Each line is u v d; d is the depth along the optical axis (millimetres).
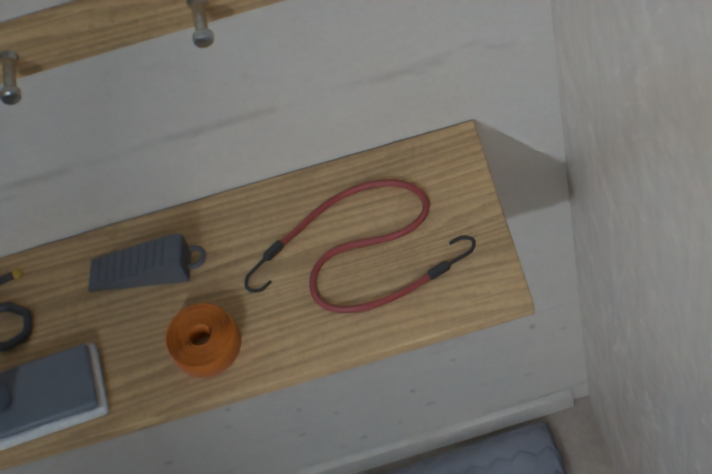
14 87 1255
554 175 1807
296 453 2245
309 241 1559
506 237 1555
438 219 1570
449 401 2264
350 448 2294
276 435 2168
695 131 981
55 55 1307
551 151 1759
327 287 1526
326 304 1505
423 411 2264
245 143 1545
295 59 1458
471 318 1500
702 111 941
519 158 1749
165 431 2041
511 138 1707
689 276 1160
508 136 1702
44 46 1292
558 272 2023
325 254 1540
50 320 1512
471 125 1641
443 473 2290
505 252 1544
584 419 2396
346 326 1499
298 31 1424
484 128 1672
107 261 1537
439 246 1551
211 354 1452
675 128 1046
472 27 1511
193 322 1474
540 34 1559
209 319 1480
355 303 1514
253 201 1591
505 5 1498
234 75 1446
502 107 1649
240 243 1561
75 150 1456
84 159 1473
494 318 1502
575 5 1349
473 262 1538
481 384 2249
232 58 1423
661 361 1452
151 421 1448
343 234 1563
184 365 1446
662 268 1282
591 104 1428
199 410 1461
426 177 1602
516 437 2331
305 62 1467
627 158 1302
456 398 2263
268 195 1595
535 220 1884
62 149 1448
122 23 1304
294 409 2114
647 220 1289
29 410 1422
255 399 2048
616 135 1327
